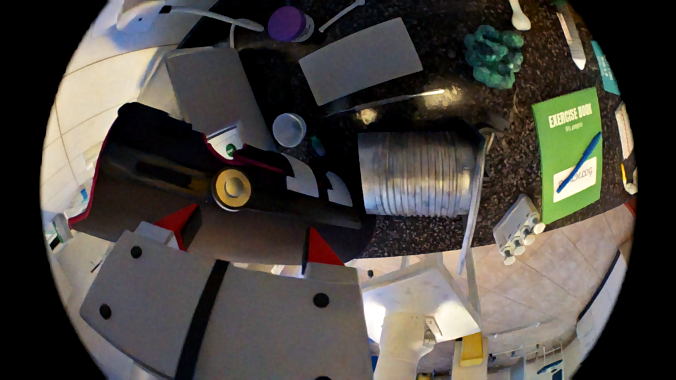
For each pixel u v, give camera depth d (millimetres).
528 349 1746
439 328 521
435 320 503
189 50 194
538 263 1147
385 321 545
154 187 109
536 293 1272
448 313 475
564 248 992
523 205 238
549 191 224
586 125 147
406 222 349
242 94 284
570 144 177
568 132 172
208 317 51
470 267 709
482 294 1479
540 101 182
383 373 387
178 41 236
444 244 345
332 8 220
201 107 219
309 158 350
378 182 218
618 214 580
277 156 221
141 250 61
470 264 720
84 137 219
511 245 244
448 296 442
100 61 111
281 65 285
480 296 1497
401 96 253
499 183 262
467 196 191
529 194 248
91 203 75
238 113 276
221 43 288
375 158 219
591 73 103
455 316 474
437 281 429
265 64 290
